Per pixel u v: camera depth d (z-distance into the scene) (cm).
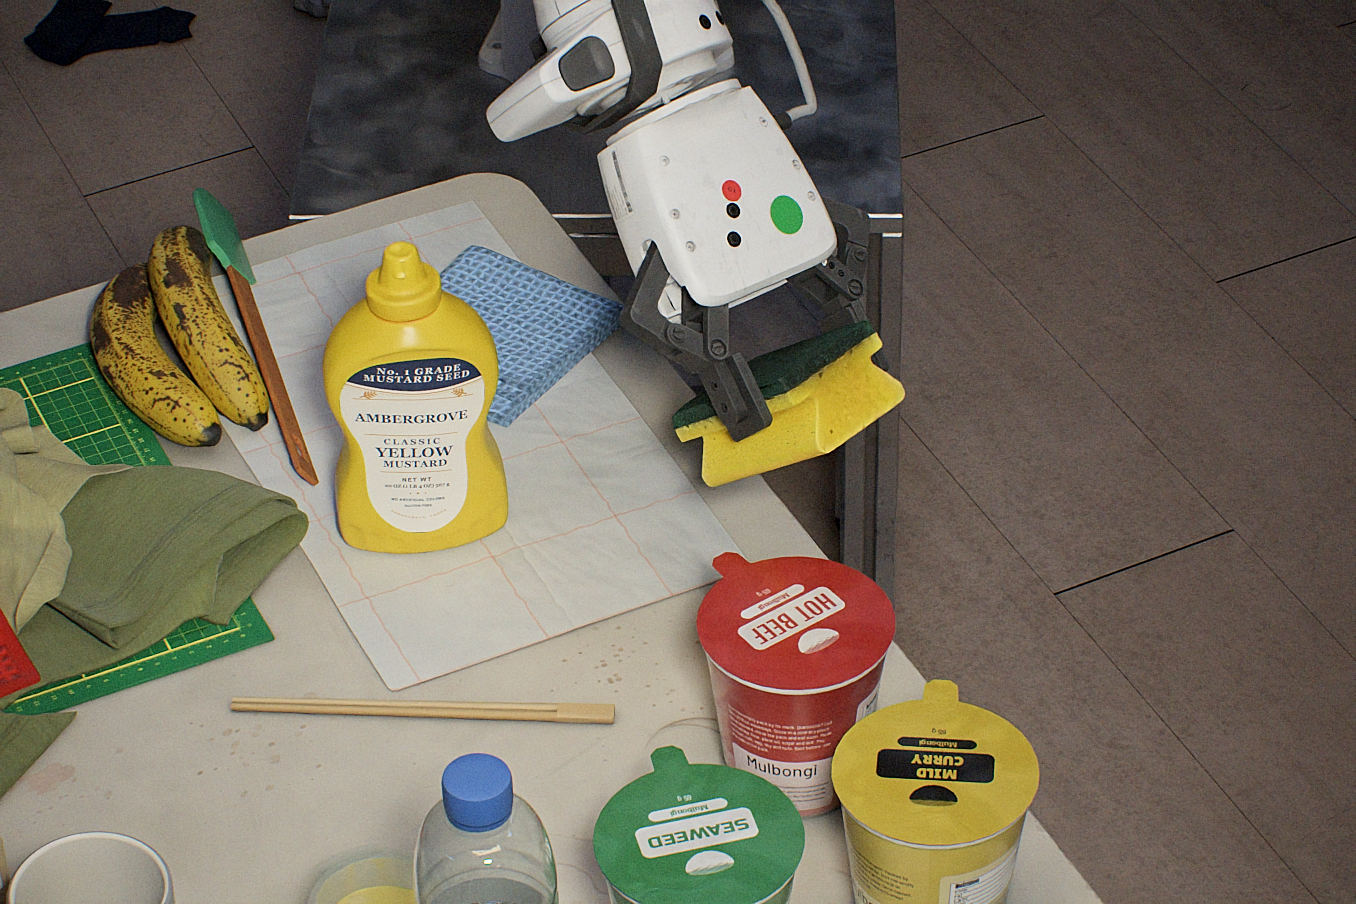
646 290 177.3
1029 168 351.6
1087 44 369.1
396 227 221.9
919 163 352.5
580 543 198.0
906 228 344.0
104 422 206.9
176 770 184.7
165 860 179.6
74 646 191.2
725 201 178.8
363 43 262.4
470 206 223.5
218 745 186.1
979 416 321.2
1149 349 328.5
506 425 205.9
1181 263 338.8
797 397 177.2
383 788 183.4
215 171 353.9
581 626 192.6
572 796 182.7
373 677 190.0
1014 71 365.2
